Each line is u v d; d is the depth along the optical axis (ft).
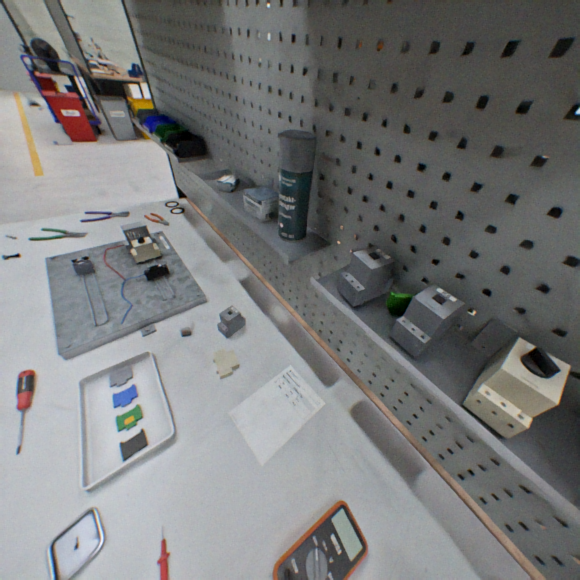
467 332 1.258
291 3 1.388
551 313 0.977
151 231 4.021
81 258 3.049
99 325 2.549
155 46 3.064
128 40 30.409
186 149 2.830
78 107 14.208
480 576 1.634
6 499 1.724
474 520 1.801
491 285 1.096
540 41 0.785
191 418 2.089
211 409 2.151
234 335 2.717
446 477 1.950
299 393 2.310
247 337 2.712
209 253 3.729
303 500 1.775
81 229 3.898
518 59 0.824
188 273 3.216
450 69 0.952
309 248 1.750
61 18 14.919
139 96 26.460
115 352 2.465
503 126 0.893
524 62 0.817
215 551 1.588
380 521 1.739
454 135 1.007
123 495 1.739
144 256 3.257
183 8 2.266
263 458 1.925
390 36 1.068
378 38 1.106
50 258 3.211
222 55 2.055
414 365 1.140
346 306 1.375
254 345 2.647
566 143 0.805
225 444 1.975
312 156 1.456
